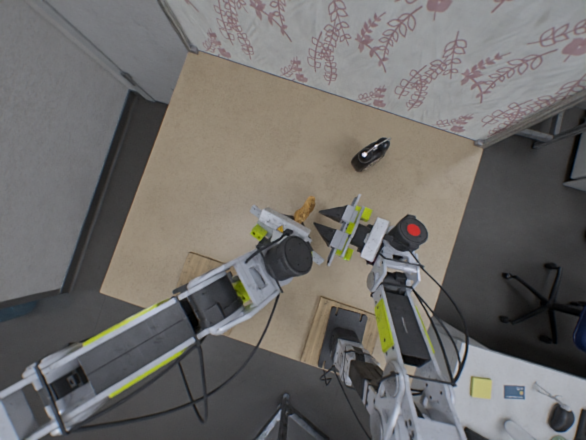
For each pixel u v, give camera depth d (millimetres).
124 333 232
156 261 683
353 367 428
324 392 1491
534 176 1550
